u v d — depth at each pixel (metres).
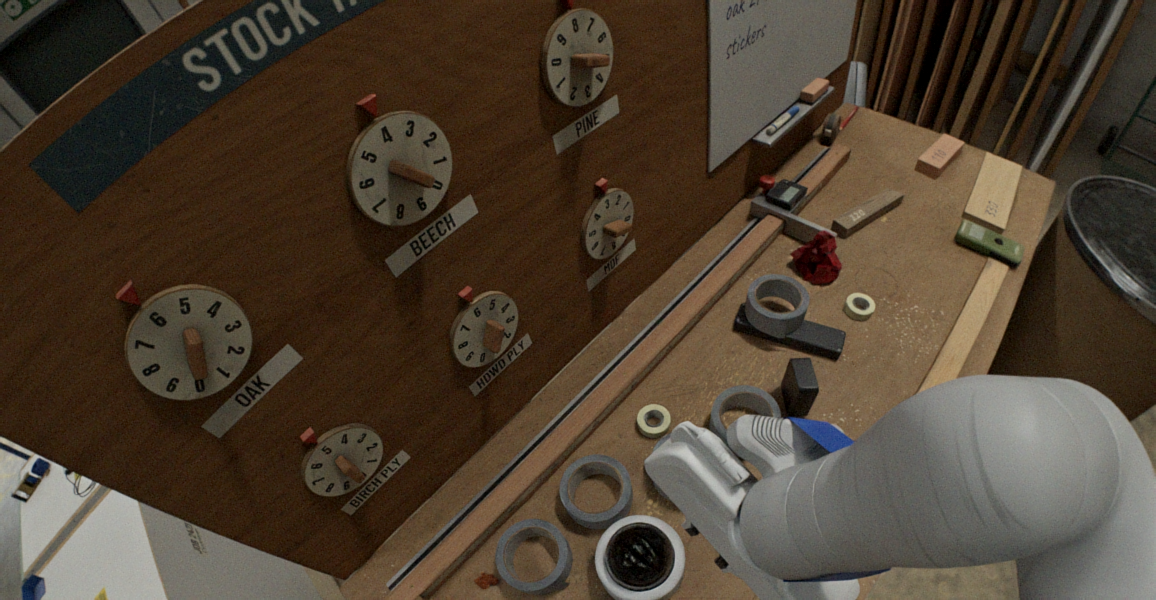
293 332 0.468
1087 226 0.767
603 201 0.682
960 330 0.704
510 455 0.827
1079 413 0.115
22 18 1.728
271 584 1.345
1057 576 0.132
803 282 0.869
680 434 0.339
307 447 0.566
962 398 0.132
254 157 0.344
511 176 0.553
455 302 0.611
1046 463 0.107
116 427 0.373
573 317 0.822
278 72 0.316
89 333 0.317
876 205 0.890
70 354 0.313
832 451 0.262
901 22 1.755
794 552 0.250
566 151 0.588
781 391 0.768
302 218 0.407
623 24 0.516
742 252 0.895
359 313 0.516
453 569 0.732
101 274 0.303
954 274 0.797
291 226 0.404
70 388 0.325
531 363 0.811
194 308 0.369
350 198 0.430
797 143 1.078
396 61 0.376
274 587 1.346
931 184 0.929
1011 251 0.756
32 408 0.305
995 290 0.723
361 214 0.449
